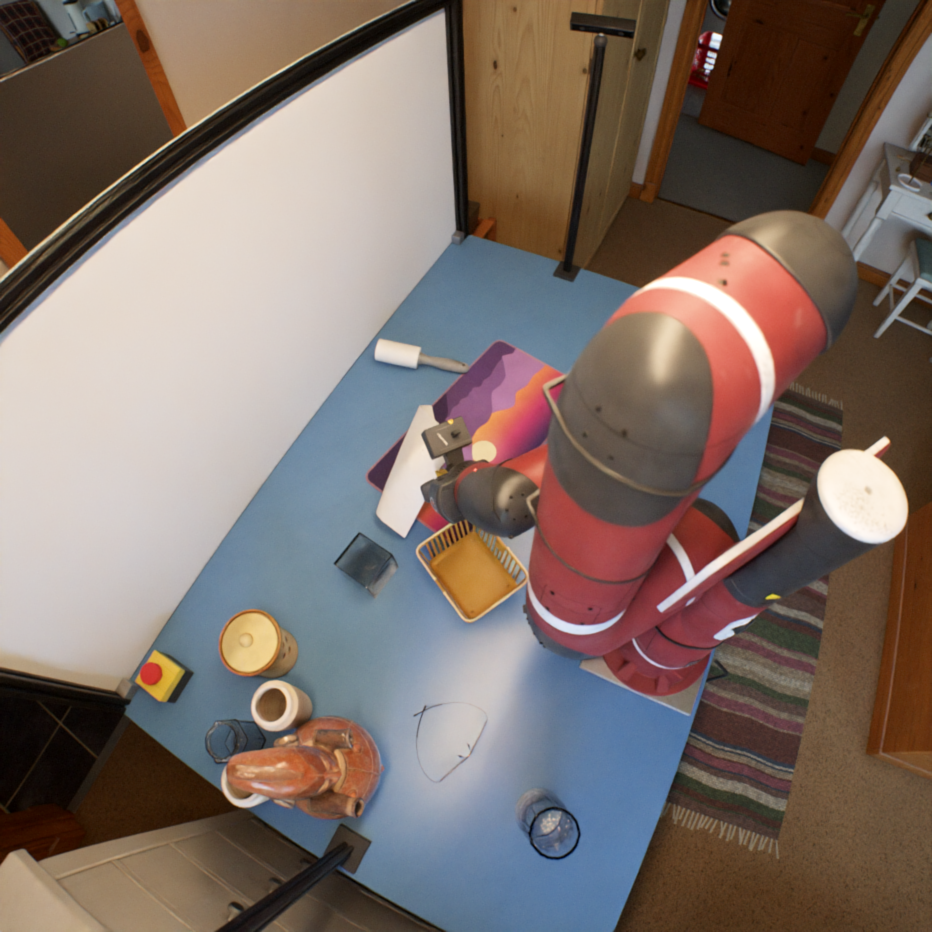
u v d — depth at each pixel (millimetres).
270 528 1028
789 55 2650
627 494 285
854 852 1277
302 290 950
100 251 547
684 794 1402
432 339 1271
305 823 761
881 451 445
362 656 902
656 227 2713
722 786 1406
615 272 2521
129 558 785
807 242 274
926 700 1271
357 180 955
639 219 2749
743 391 249
